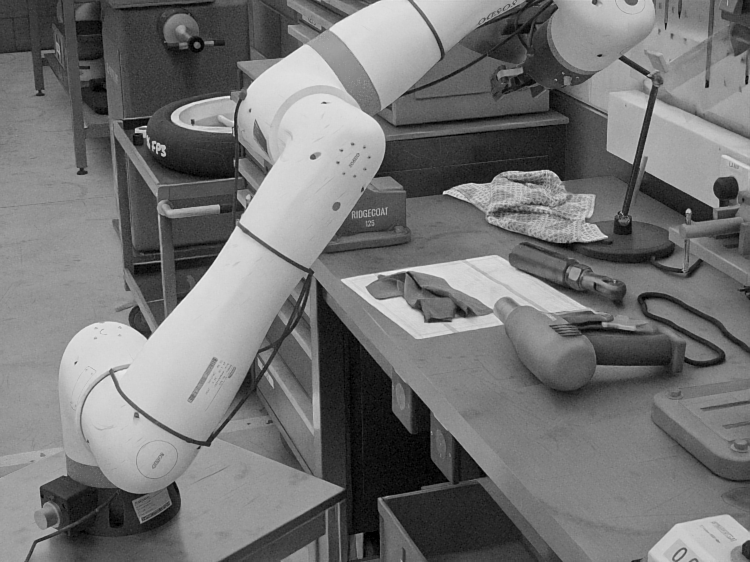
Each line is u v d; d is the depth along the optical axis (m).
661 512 1.584
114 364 1.783
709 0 2.398
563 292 2.216
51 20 8.616
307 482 2.024
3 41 8.569
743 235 1.618
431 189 2.812
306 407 3.114
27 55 8.522
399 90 1.875
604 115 2.857
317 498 1.981
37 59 7.463
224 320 1.682
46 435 3.828
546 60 2.024
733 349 2.002
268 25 5.294
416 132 2.765
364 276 2.291
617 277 2.275
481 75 2.812
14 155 6.447
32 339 4.448
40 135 6.771
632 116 2.610
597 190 2.712
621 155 2.668
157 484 1.706
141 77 4.889
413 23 1.852
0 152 6.498
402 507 2.740
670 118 2.497
